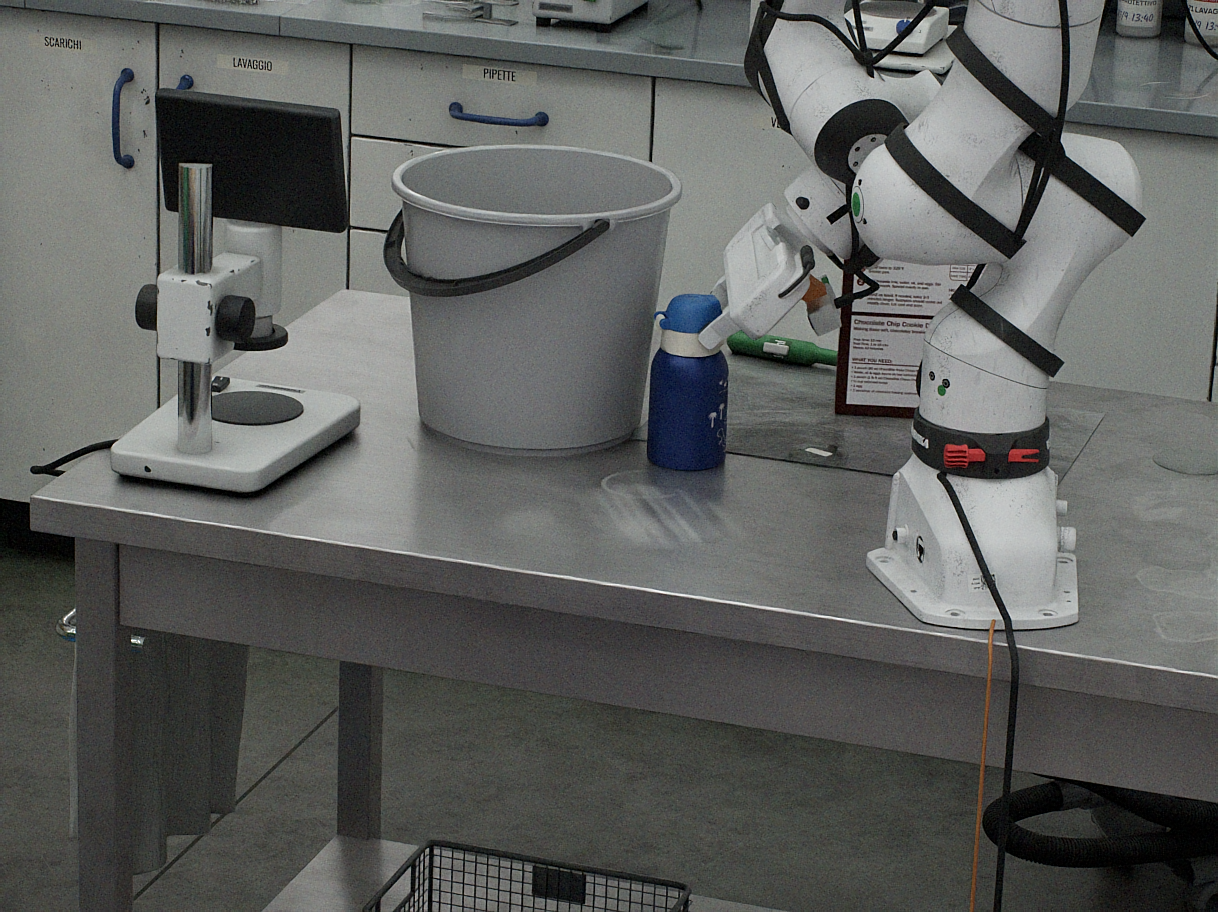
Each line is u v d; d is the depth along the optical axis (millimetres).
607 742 4924
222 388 3473
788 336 4976
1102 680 2981
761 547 3201
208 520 3215
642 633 3149
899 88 3246
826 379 3679
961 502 3063
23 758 4801
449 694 5066
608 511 3277
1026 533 3048
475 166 3551
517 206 3575
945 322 3082
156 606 3300
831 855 4603
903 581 3102
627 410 3450
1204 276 4763
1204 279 4764
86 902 3408
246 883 4463
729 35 5037
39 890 4423
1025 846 4273
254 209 3357
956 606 3044
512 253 3331
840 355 3550
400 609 3220
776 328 4978
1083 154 3041
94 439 5378
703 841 4630
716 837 4643
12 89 5251
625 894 3943
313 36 5049
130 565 3296
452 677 3223
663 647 3147
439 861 4006
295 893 3916
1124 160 3057
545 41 4955
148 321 3263
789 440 3486
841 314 3537
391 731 4933
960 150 2980
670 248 4994
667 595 3086
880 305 3531
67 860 4507
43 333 5354
